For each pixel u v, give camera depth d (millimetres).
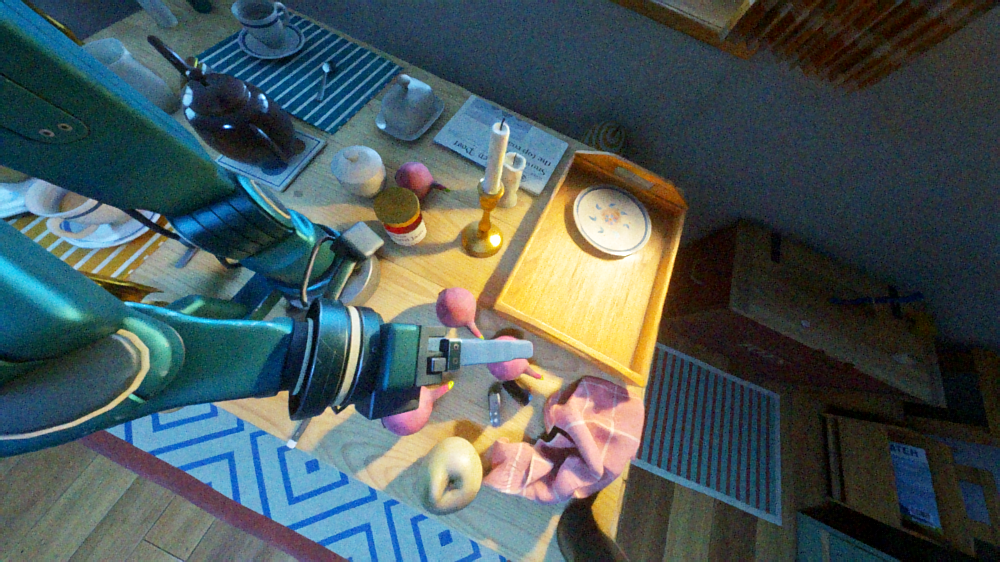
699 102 743
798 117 679
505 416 393
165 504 852
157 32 556
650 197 541
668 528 1012
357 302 397
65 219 353
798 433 1204
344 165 418
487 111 593
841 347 837
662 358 1235
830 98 624
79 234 365
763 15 486
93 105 125
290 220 258
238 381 106
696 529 1022
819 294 898
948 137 597
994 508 841
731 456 1126
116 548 805
